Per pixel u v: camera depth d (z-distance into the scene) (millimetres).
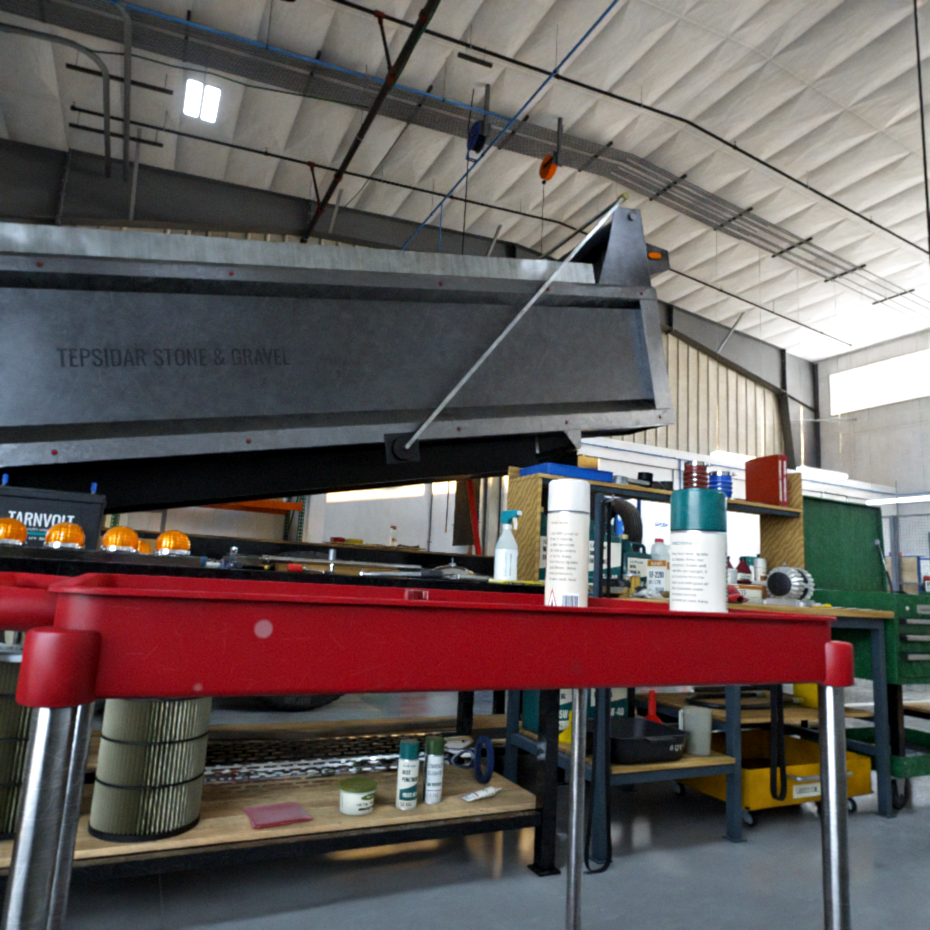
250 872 2062
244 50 8165
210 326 4533
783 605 3061
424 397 5164
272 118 9439
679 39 8125
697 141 9979
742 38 8129
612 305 6063
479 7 7591
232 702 4614
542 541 2938
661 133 9915
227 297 4606
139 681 436
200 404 4444
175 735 1833
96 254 4261
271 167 10625
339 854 2229
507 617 558
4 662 1785
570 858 1074
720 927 1885
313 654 486
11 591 453
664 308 15073
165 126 9568
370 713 4507
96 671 426
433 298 5269
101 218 10099
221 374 4526
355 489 6348
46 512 2115
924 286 12995
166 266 4360
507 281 5511
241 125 9579
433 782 2185
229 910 1827
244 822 1926
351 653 498
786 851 2476
